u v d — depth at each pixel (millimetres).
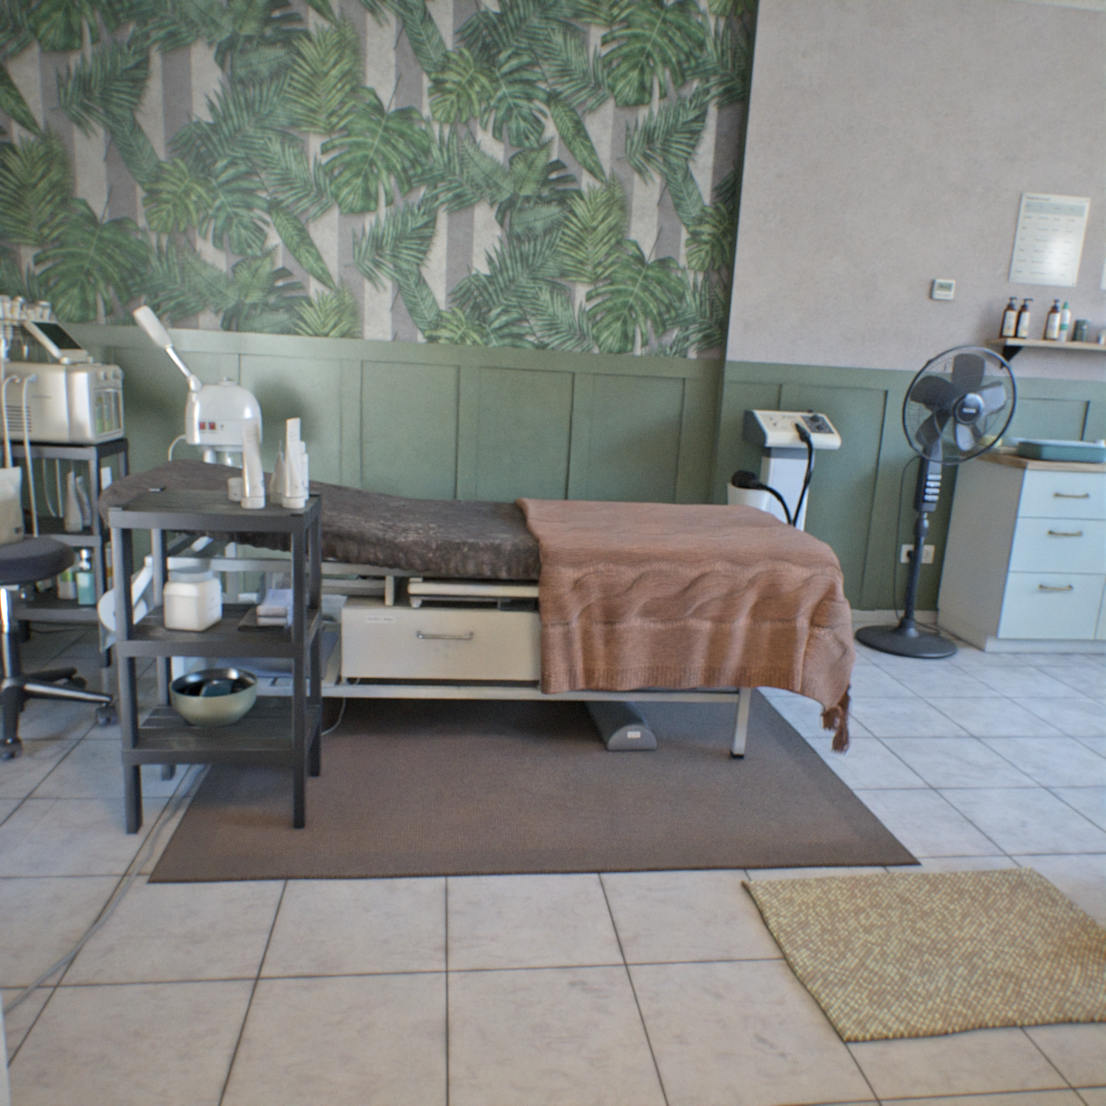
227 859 1890
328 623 2850
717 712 2841
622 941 1705
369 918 1731
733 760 2499
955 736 2774
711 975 1624
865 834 2142
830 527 3902
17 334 2772
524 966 1620
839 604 2337
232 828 2010
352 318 3540
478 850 1978
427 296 3558
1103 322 3857
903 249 3676
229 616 2084
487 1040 1441
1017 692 3200
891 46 3496
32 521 3003
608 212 3577
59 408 2759
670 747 2561
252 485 1919
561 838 2044
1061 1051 1487
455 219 3509
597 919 1768
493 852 1973
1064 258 3769
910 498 3920
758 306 3651
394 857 1933
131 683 1908
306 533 2200
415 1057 1398
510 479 3761
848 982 1617
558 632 2289
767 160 3530
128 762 1937
